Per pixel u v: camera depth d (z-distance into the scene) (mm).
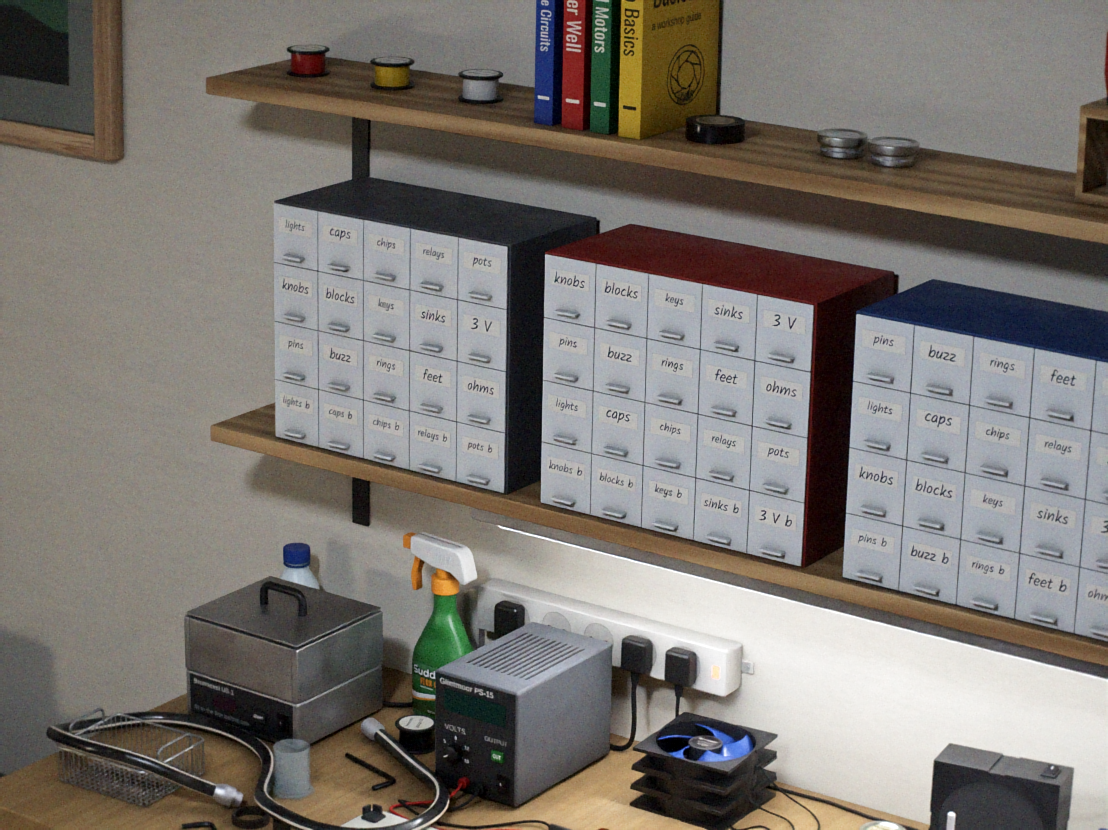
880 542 2879
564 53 2976
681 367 2969
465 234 3105
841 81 2985
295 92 3171
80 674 3894
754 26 3030
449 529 3444
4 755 4033
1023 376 2739
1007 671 3038
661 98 2969
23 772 3217
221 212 3537
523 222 3163
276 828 3080
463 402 3149
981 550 2812
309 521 3574
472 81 3114
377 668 3387
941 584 2849
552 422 3084
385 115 3105
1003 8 2855
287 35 3408
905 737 3134
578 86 2976
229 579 3681
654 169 3149
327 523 3557
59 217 3706
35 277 3759
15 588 3931
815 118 3015
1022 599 2798
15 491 3882
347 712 3352
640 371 3001
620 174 3177
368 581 3541
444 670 3171
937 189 2759
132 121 3589
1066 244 2878
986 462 2786
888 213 2991
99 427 3755
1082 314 2842
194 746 3195
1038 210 2684
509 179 3267
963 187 2771
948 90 2915
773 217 3075
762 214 3082
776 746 3239
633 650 3252
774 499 2941
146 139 3582
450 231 3117
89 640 3867
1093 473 2719
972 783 2928
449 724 3181
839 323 2907
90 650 3870
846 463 2979
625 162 3169
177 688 3787
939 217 2957
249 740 3289
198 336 3610
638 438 3023
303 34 3393
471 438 3155
